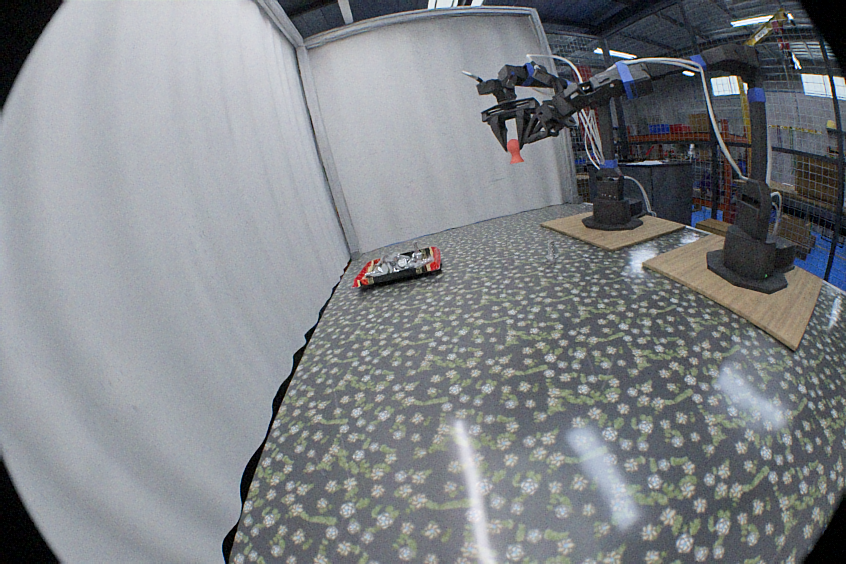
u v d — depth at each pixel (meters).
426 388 0.332
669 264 0.414
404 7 2.250
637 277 0.429
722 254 0.343
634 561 0.083
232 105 0.364
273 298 0.454
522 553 0.127
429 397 0.316
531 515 0.155
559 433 0.220
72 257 0.079
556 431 0.223
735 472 0.088
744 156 3.059
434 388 0.329
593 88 0.353
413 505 0.188
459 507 0.179
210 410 0.221
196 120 0.257
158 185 0.192
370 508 0.189
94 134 0.086
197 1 0.170
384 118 0.971
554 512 0.150
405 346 0.433
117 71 0.082
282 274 0.514
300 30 2.105
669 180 1.302
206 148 0.289
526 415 0.254
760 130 0.162
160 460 0.119
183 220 0.247
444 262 0.775
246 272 0.377
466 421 0.269
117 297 0.135
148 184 0.173
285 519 0.176
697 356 0.221
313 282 0.664
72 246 0.079
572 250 0.630
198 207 0.278
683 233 0.545
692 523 0.081
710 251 0.385
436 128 1.003
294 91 0.738
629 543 0.099
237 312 0.339
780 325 0.157
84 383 0.073
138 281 0.161
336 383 0.378
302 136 0.797
